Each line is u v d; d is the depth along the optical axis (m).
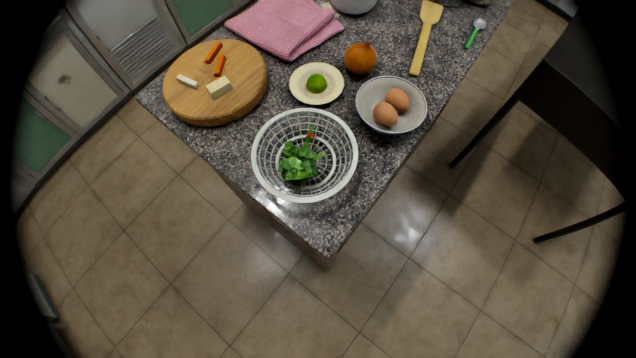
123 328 1.128
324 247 0.470
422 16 0.697
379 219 1.322
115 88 1.492
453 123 1.537
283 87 0.612
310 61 0.643
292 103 0.594
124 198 1.383
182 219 1.335
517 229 1.286
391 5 0.728
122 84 1.533
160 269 1.238
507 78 1.678
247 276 1.225
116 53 1.378
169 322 1.144
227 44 0.626
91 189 1.407
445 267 1.226
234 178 0.525
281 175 0.490
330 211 0.496
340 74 0.607
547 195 1.353
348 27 0.690
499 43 1.812
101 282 1.209
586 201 1.332
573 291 1.150
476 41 0.671
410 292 1.187
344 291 1.195
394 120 0.533
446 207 1.340
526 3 2.036
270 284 1.211
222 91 0.557
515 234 1.276
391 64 0.636
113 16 1.246
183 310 1.166
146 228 1.318
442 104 0.588
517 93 0.873
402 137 0.556
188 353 1.094
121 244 1.285
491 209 1.331
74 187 1.413
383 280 1.210
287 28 0.660
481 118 1.550
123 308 1.164
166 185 1.410
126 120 1.587
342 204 0.501
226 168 0.534
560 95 0.757
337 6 0.688
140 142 1.520
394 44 0.664
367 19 0.703
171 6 1.474
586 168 1.413
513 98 0.897
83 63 1.257
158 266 1.243
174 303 1.177
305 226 0.485
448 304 1.161
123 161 1.473
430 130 1.520
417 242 1.275
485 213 1.323
